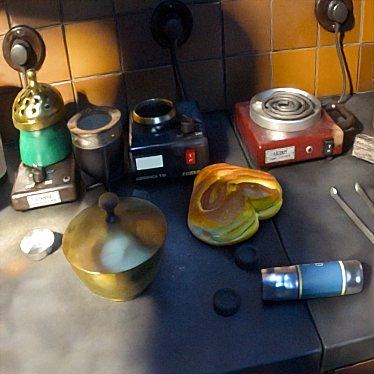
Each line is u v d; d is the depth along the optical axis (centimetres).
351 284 49.7
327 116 75.7
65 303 55.0
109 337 50.4
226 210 59.1
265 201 62.0
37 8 77.9
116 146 69.5
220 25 83.9
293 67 89.8
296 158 72.2
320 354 46.7
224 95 91.3
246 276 56.0
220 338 49.0
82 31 81.2
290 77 90.7
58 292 56.5
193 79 88.6
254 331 49.3
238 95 91.3
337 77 91.8
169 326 51.0
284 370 47.1
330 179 70.5
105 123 74.1
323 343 47.0
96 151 67.9
